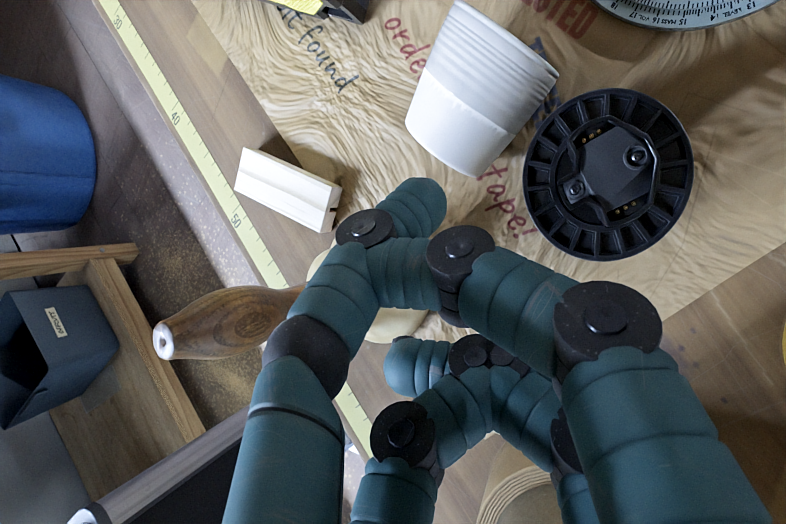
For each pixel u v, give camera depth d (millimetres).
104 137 1634
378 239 106
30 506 1463
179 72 343
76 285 1429
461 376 116
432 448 104
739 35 206
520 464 224
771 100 203
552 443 98
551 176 202
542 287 82
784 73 201
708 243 218
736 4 201
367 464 106
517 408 107
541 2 237
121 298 1462
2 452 1485
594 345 70
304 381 79
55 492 1529
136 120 1560
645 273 230
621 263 234
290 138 308
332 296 95
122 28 362
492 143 213
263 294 180
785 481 216
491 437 272
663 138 185
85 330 1355
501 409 110
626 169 165
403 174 277
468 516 283
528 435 104
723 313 219
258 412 76
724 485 53
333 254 106
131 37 359
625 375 64
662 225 188
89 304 1418
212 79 331
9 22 1777
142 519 644
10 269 1255
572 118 199
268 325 178
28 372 1457
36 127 1476
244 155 307
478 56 191
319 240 307
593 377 68
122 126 1591
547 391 108
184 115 345
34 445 1557
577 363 72
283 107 308
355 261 102
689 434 58
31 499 1474
